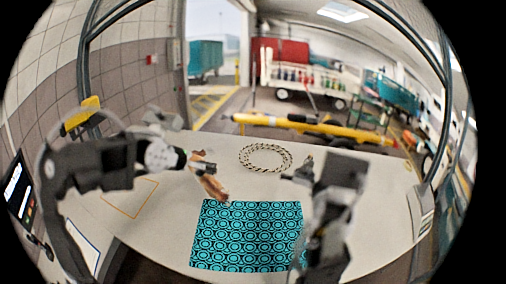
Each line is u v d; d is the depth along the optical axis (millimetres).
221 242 393
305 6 3255
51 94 272
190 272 303
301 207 490
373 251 265
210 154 734
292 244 377
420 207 229
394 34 1431
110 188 184
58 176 84
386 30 1667
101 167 169
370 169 611
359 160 172
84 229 308
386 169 593
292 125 2160
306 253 213
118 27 595
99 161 165
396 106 3559
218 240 399
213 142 814
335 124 2280
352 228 142
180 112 1821
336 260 135
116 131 956
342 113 3656
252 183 591
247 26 4073
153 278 792
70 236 70
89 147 147
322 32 7557
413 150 2091
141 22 788
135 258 925
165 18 1032
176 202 510
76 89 498
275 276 295
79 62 397
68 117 100
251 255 357
